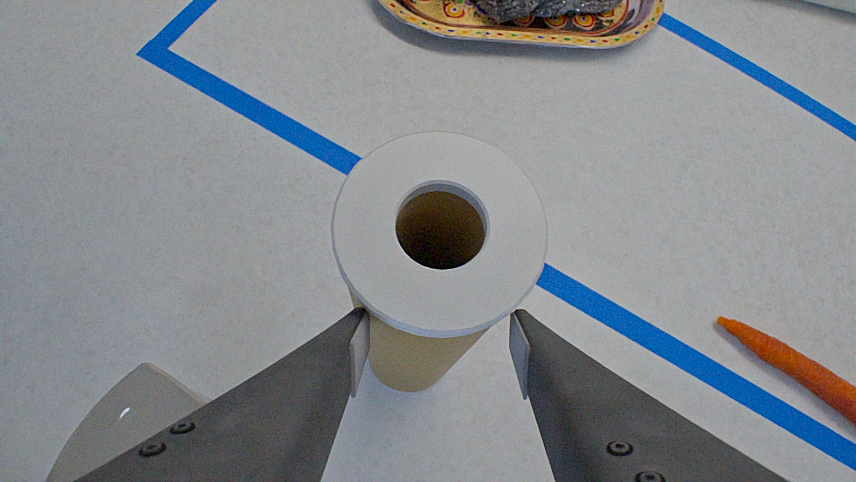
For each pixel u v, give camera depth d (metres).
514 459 0.364
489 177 0.159
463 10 0.497
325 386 0.106
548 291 0.408
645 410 0.091
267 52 0.467
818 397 0.393
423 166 0.159
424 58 0.476
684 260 0.425
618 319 0.404
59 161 0.417
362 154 0.438
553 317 0.401
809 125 0.485
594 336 0.398
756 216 0.445
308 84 0.458
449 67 0.474
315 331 0.385
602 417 0.089
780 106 0.490
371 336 0.198
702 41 0.510
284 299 0.392
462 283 0.147
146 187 0.415
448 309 0.145
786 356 0.382
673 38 0.508
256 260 0.401
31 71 0.446
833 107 0.496
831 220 0.450
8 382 0.355
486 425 0.371
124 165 0.420
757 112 0.484
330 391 0.107
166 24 0.472
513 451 0.366
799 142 0.477
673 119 0.473
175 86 0.449
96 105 0.438
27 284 0.381
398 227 0.173
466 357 0.387
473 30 0.464
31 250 0.390
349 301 0.395
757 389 0.392
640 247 0.427
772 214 0.447
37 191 0.407
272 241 0.407
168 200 0.412
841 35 0.533
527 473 0.361
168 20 0.473
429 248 0.215
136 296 0.384
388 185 0.156
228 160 0.428
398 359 0.216
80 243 0.395
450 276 0.148
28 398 0.353
